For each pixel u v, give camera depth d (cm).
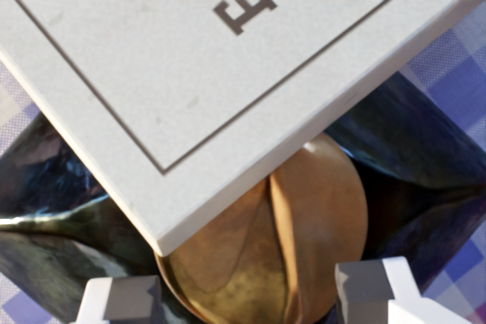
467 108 24.8
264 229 17.3
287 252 17.2
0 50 15.8
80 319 14.8
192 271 17.2
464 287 25.0
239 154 14.9
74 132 15.1
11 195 20.0
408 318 14.2
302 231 17.1
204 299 17.3
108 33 15.9
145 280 15.9
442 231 20.9
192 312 17.4
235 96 15.3
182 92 15.4
